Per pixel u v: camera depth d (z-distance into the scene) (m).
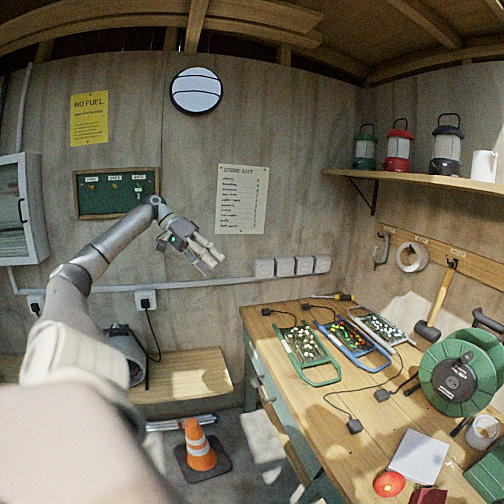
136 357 0.783
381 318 0.995
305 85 0.892
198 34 0.567
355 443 0.465
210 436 1.149
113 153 0.755
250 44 0.830
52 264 0.788
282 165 0.981
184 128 0.811
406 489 0.304
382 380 0.679
